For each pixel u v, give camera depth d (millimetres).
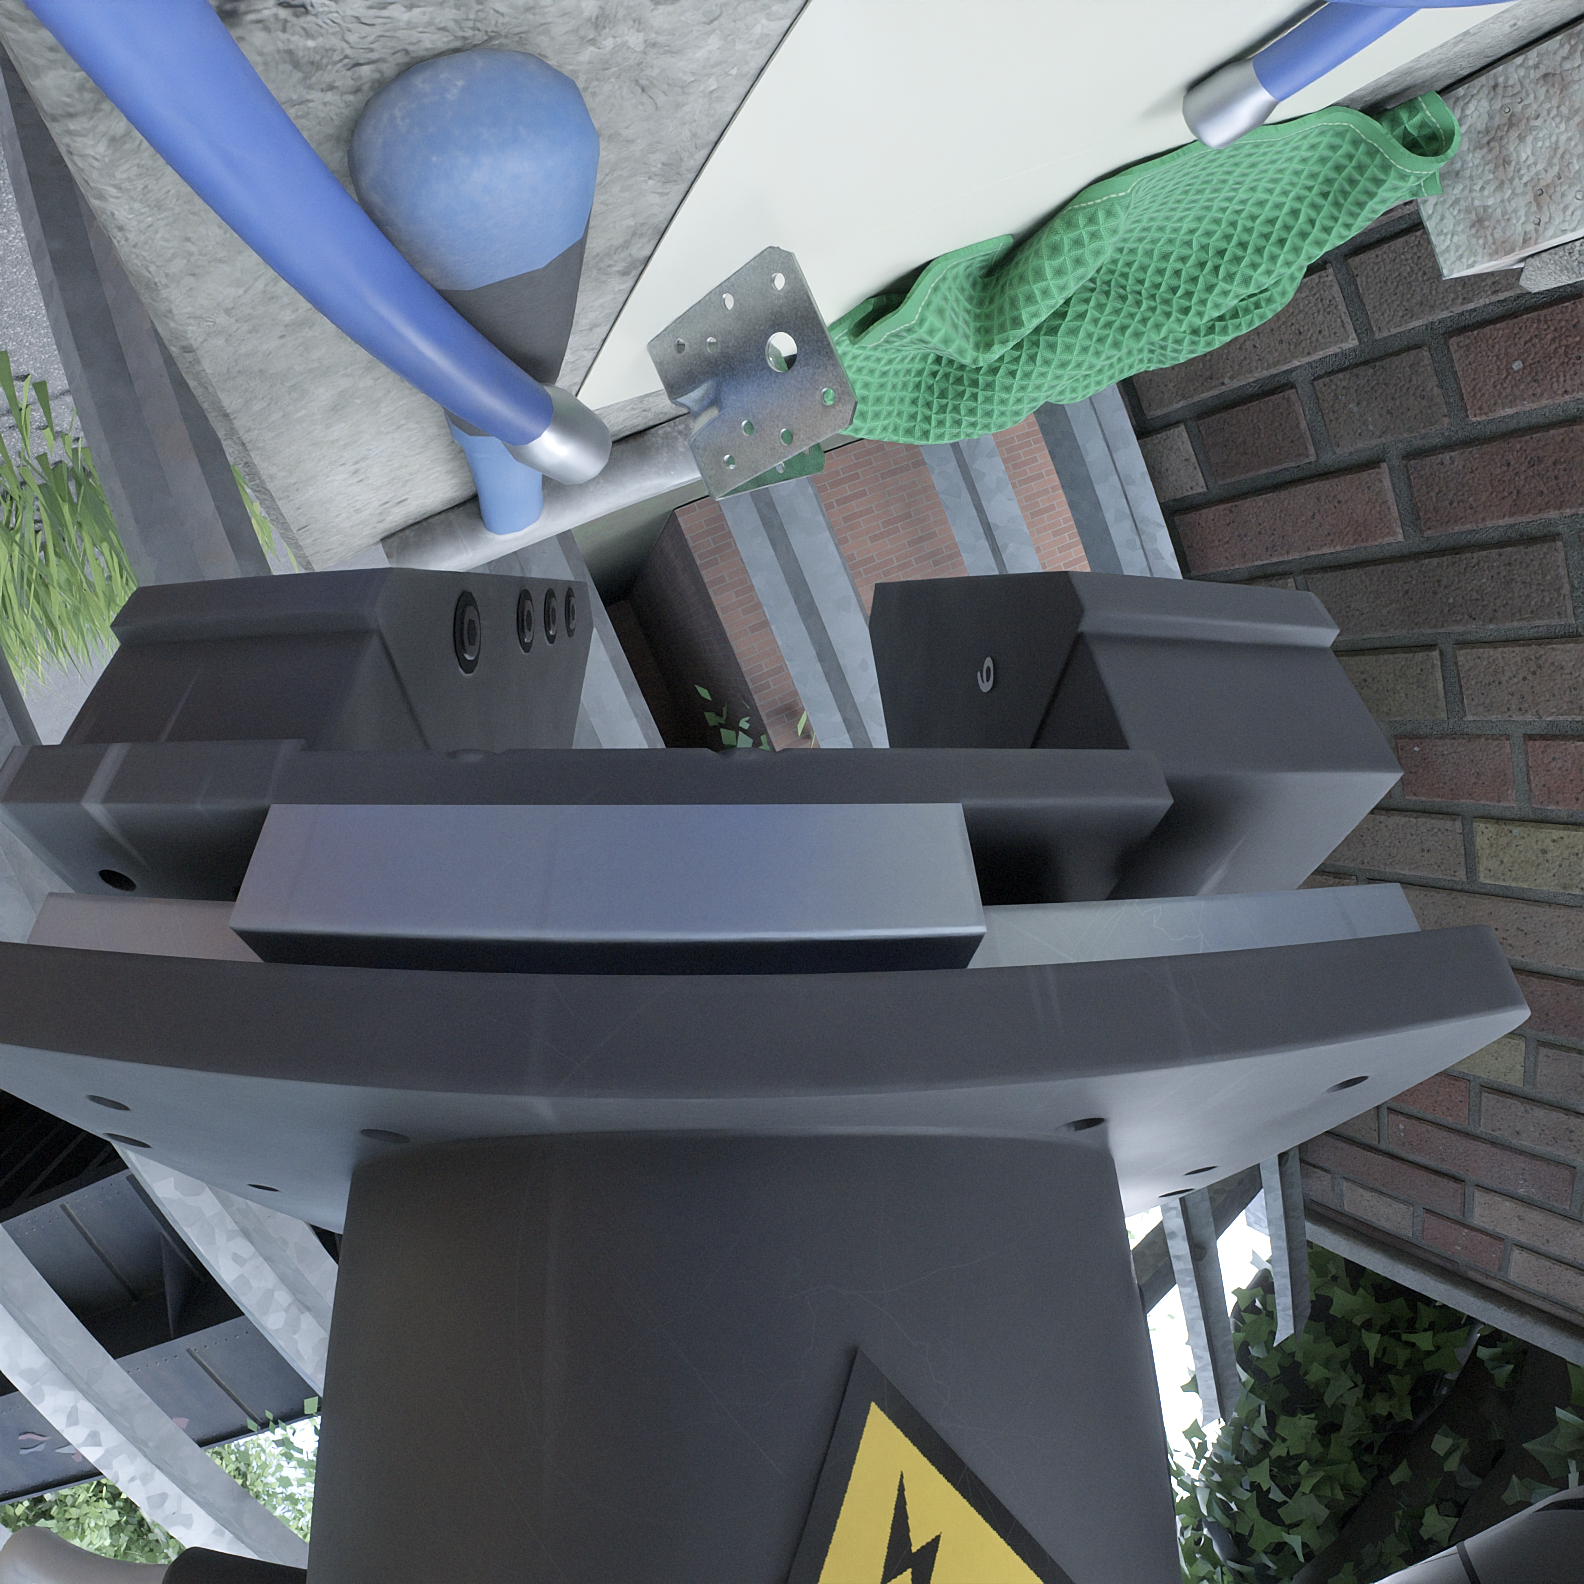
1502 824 520
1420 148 191
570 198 96
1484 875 548
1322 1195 862
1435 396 438
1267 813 56
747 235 183
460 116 80
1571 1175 541
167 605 55
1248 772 52
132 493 315
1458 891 579
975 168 184
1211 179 229
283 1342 353
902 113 144
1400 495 497
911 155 166
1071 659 62
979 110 151
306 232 73
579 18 87
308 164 68
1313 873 714
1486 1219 641
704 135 131
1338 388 497
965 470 527
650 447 343
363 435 205
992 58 129
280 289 118
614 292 190
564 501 336
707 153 138
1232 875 64
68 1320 308
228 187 63
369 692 56
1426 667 531
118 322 308
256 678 53
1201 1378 748
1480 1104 617
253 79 56
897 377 337
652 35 96
